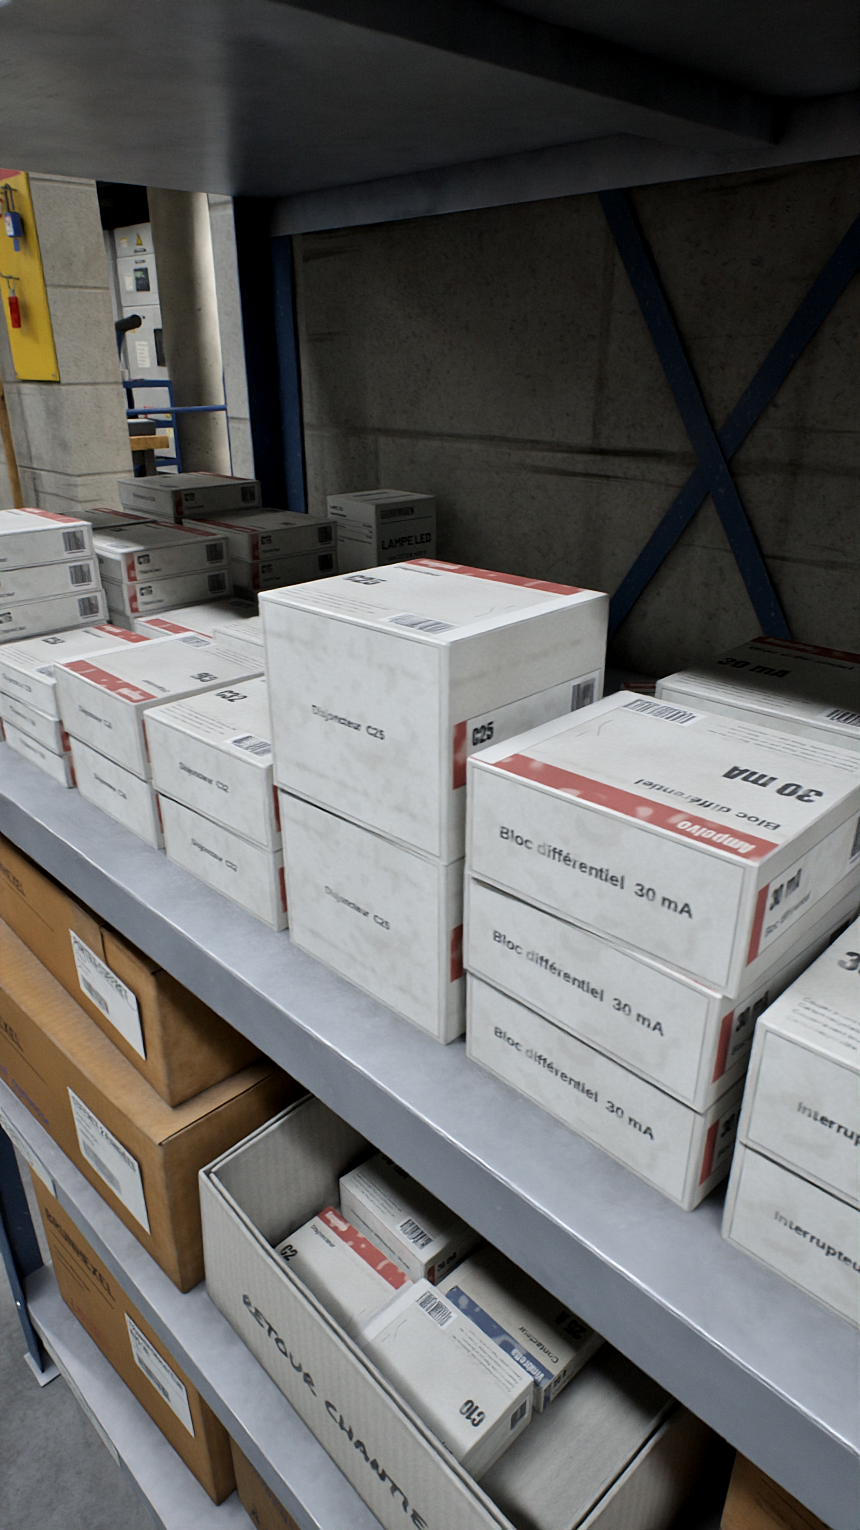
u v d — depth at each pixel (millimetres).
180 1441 858
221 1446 819
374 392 853
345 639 307
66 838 485
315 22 338
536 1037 301
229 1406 574
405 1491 471
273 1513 768
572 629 320
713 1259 259
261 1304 557
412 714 295
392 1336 568
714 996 240
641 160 606
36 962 757
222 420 5920
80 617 617
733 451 624
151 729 430
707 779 265
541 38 403
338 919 365
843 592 602
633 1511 448
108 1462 988
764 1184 248
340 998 364
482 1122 305
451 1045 339
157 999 578
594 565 735
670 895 242
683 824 240
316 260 857
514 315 720
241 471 1039
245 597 715
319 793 345
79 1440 1008
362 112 554
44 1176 752
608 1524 426
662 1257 260
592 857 257
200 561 667
